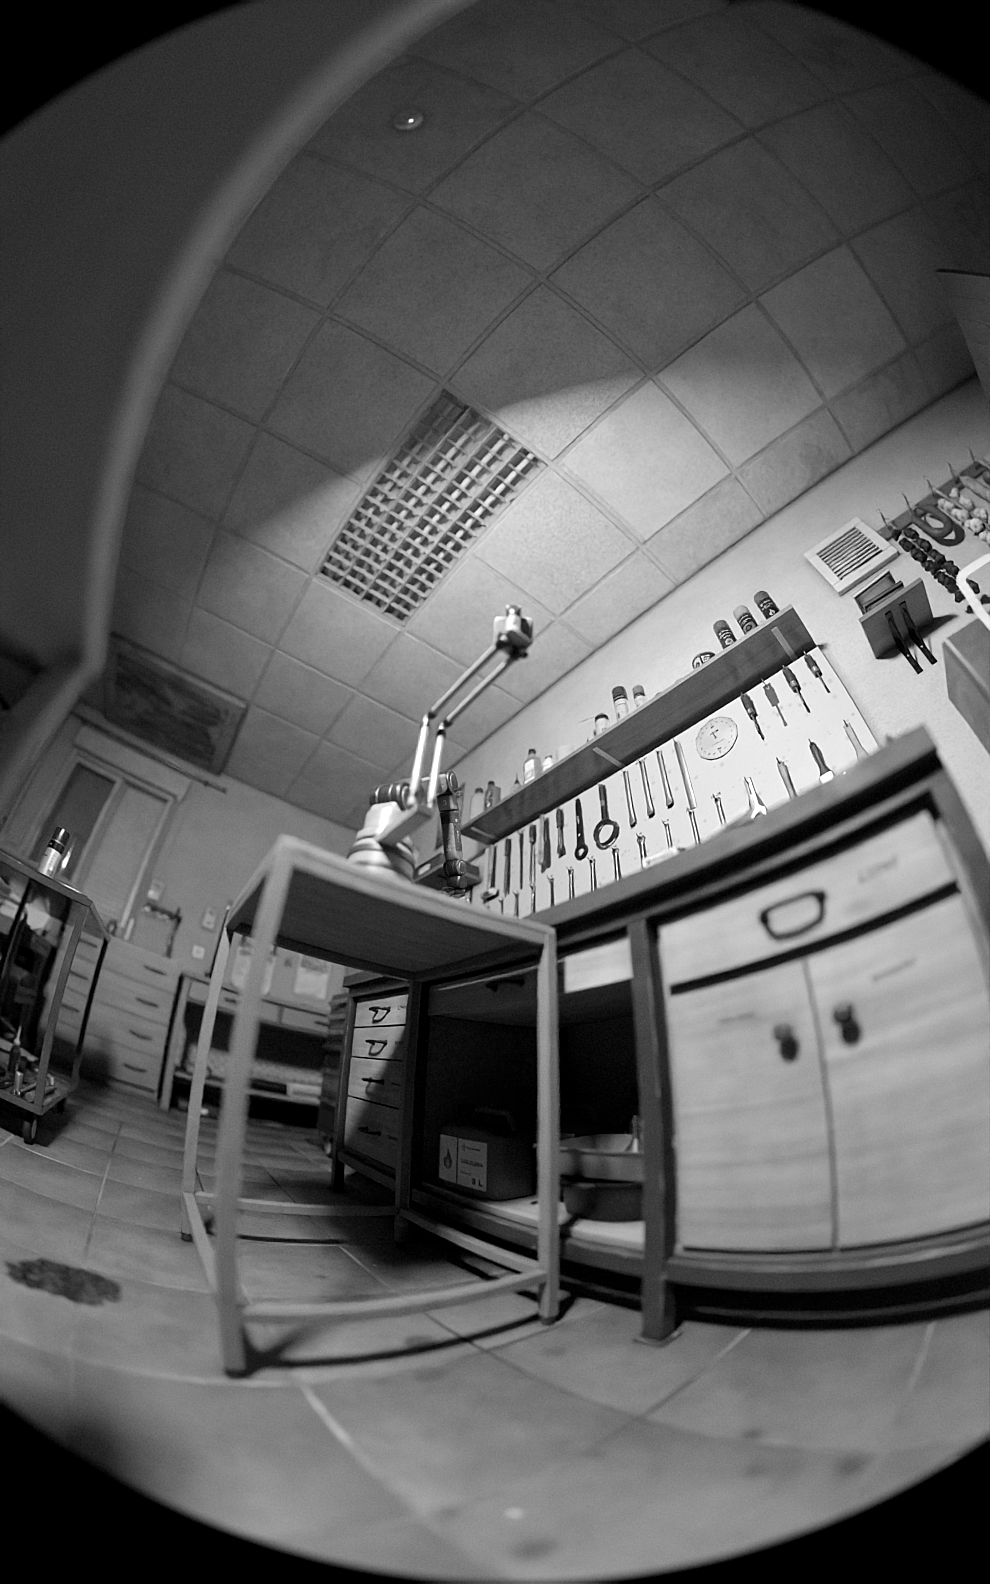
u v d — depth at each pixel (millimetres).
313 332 1190
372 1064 1350
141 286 88
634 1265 447
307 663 2627
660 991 743
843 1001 490
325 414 1494
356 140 481
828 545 1490
